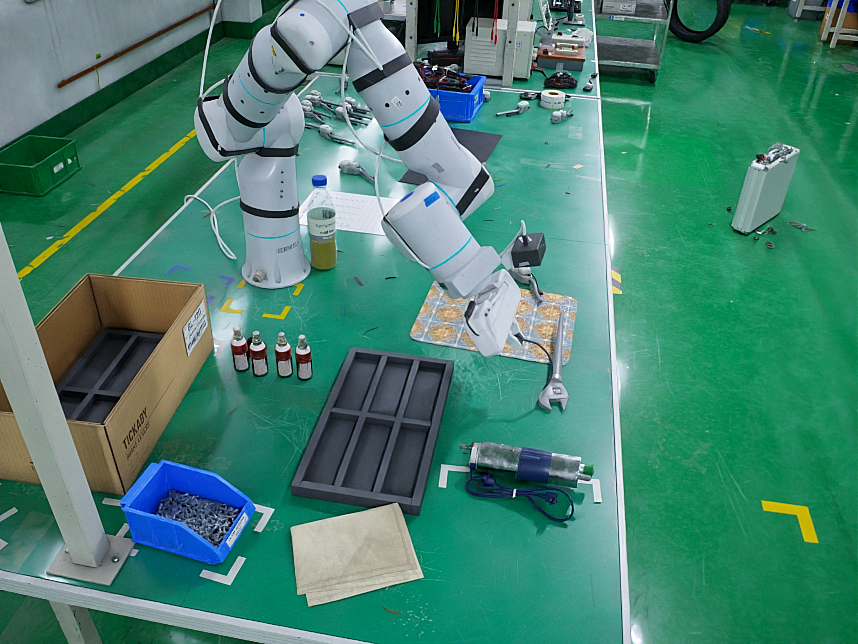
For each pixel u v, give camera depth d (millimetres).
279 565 1058
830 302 3195
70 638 1337
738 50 6762
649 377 2720
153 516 1028
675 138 4781
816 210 3965
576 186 2178
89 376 1367
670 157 4505
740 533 2132
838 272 3415
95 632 1372
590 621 1001
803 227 3788
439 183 1332
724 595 1957
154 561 1055
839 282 3340
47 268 3199
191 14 5850
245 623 980
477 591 1035
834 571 2029
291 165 1550
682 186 4154
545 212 2028
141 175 4022
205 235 1855
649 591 1962
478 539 1110
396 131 1252
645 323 3010
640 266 3391
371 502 1143
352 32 1153
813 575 2016
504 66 2904
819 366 2810
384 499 1137
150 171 4069
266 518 1127
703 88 5722
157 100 5045
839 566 2043
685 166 4397
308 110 2570
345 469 1186
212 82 5406
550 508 1164
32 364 839
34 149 4055
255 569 1051
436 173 1310
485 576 1056
